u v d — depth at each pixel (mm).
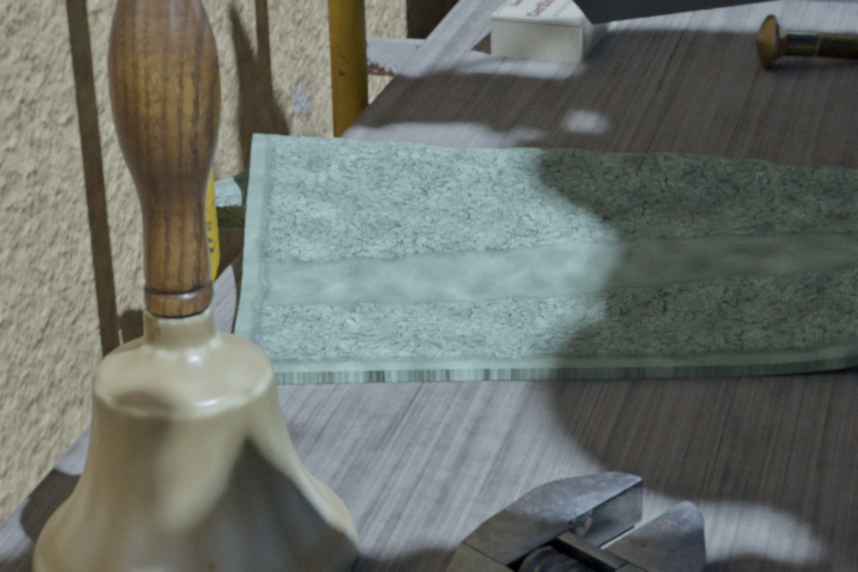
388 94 827
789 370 590
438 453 553
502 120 796
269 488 484
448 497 532
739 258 637
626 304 623
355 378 592
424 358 597
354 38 832
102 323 731
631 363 591
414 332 613
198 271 471
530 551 481
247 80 857
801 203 673
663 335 607
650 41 883
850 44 842
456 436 562
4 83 639
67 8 679
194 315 475
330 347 605
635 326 612
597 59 862
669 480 537
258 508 482
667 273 632
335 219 673
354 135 784
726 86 827
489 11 930
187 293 472
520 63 860
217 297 649
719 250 642
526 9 870
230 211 691
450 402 580
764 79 834
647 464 545
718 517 520
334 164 704
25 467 680
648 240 652
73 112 691
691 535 485
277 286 645
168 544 475
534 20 858
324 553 492
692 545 481
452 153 707
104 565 480
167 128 448
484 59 866
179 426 469
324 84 962
